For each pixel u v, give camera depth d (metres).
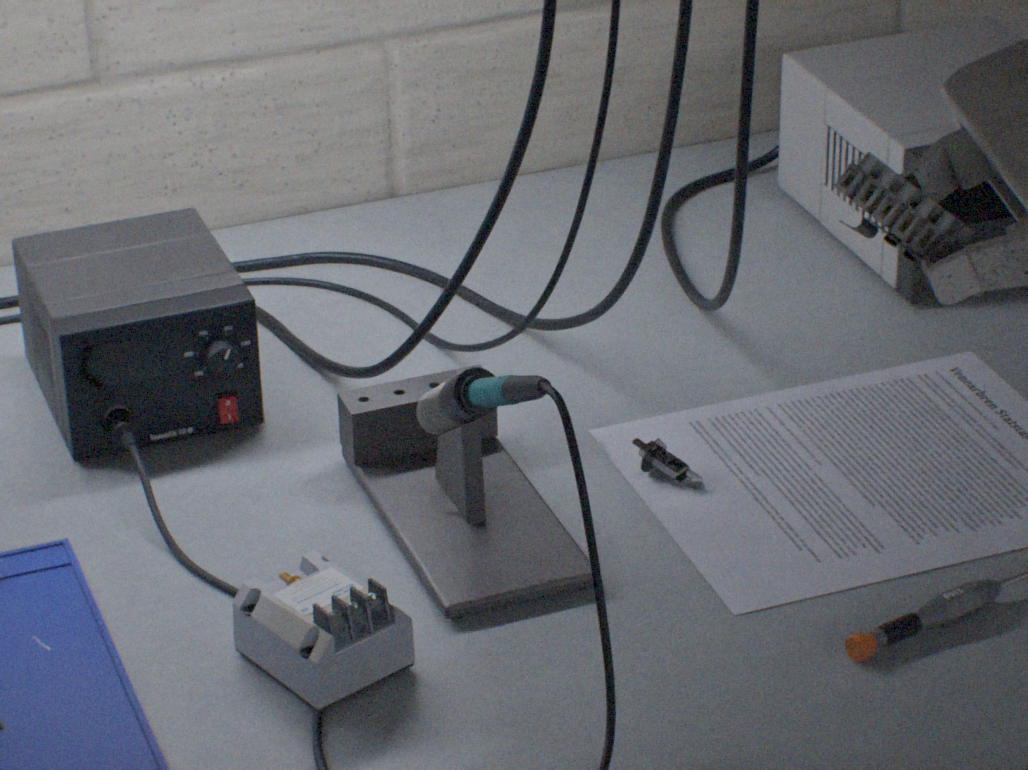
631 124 1.922
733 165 1.914
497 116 1.878
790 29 1.937
